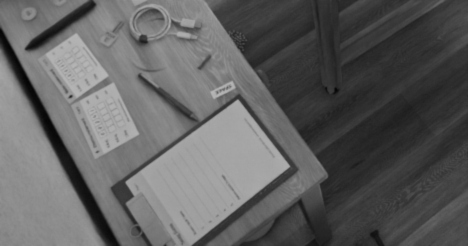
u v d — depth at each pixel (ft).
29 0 3.672
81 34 3.582
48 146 3.273
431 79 6.311
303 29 6.525
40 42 3.523
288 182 3.234
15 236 2.182
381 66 6.360
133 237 3.072
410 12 5.840
